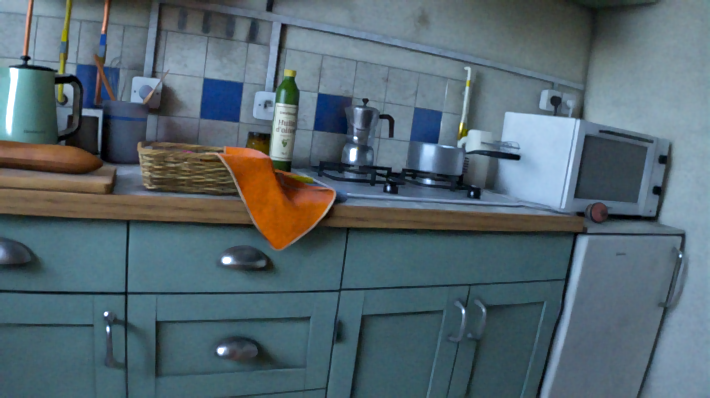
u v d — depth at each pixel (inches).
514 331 53.57
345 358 44.67
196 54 55.18
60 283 33.37
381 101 65.94
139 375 37.12
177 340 38.20
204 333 39.02
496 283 50.76
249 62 57.85
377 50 64.50
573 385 58.99
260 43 58.20
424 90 68.23
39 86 38.75
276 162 55.19
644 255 59.61
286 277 40.64
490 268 49.72
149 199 34.21
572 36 77.98
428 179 58.69
